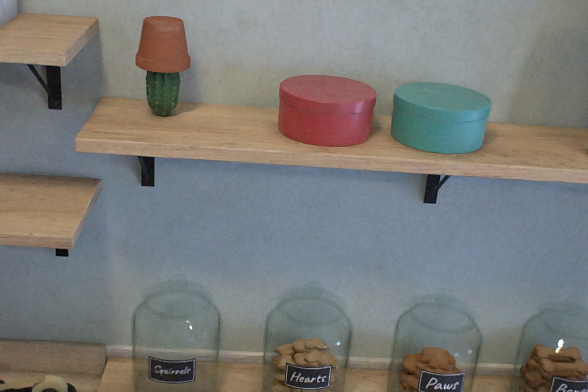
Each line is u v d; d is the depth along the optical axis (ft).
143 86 4.634
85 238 5.031
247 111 4.569
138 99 4.616
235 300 5.249
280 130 4.268
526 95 4.719
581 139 4.576
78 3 4.429
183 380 4.775
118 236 5.032
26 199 4.478
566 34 4.574
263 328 5.345
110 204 4.939
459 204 5.002
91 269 5.124
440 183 4.659
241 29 4.512
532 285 5.261
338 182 4.918
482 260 5.173
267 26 4.509
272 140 4.155
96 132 4.059
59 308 5.238
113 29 4.493
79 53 4.544
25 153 4.786
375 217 5.024
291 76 4.633
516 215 5.045
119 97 4.658
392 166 4.071
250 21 4.495
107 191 4.902
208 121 4.354
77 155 4.800
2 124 4.707
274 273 5.172
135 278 5.160
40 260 5.087
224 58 4.579
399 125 4.250
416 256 5.148
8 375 5.296
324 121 4.074
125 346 5.364
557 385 4.878
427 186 4.899
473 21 4.529
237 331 5.349
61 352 5.291
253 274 5.171
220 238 5.057
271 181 4.904
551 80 4.685
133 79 4.615
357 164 4.062
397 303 5.291
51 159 4.806
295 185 4.919
